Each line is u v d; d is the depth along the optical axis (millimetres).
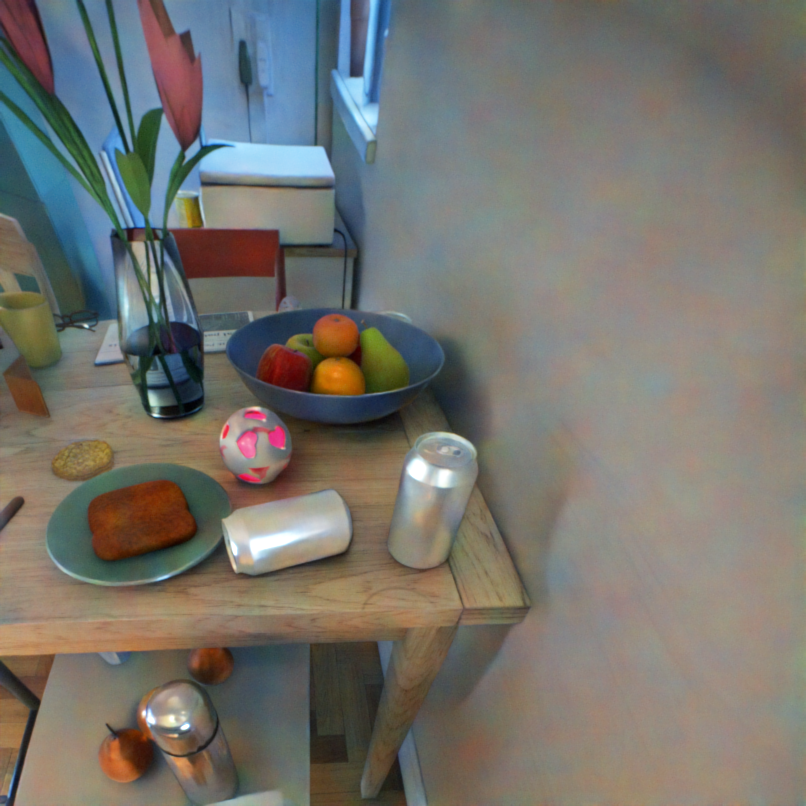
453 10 735
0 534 506
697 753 288
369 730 1167
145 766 613
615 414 352
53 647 545
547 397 452
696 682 287
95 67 1951
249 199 1238
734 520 260
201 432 635
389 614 449
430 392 715
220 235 969
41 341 733
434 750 879
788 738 246
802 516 237
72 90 1981
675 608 303
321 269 1389
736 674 262
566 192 416
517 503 531
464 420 676
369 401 544
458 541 505
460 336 665
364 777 1009
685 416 288
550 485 461
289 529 429
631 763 351
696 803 291
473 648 674
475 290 595
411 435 636
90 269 2172
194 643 555
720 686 271
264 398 583
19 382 629
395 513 449
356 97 1520
